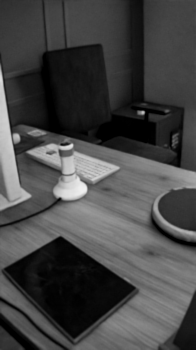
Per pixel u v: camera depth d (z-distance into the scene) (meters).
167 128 2.104
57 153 1.188
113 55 2.127
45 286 0.605
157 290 0.593
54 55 1.586
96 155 1.196
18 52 1.543
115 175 1.042
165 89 2.422
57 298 0.576
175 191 0.857
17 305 0.573
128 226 0.789
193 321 0.454
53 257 0.683
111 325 0.526
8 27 1.456
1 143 0.642
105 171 1.034
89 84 1.797
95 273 0.634
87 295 0.581
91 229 0.786
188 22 2.088
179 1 2.066
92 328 0.514
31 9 1.527
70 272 0.639
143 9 2.273
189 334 0.456
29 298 0.579
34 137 1.411
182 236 0.696
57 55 1.599
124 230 0.775
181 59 2.236
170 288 0.595
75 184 0.917
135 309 0.555
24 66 1.596
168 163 1.688
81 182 0.958
